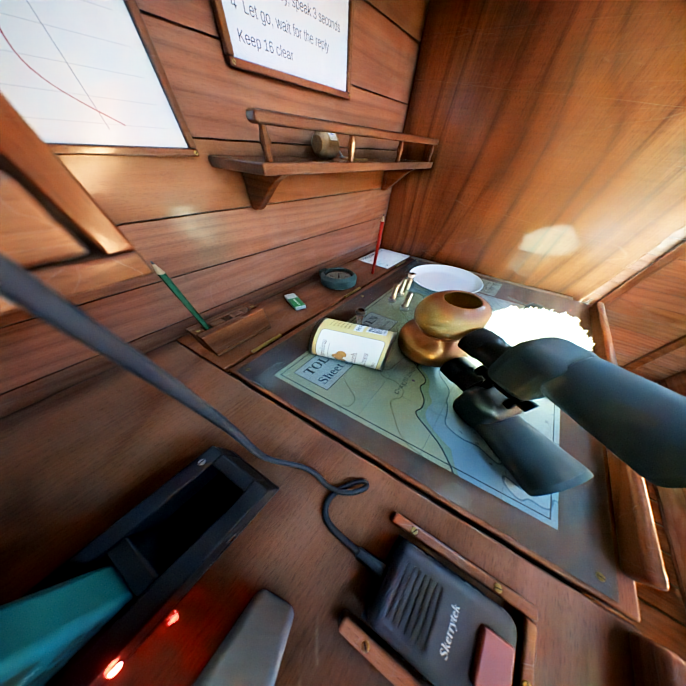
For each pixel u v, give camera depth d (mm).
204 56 221
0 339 225
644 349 1172
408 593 160
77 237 86
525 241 546
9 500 203
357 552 183
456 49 393
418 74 436
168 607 149
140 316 313
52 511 199
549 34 340
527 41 353
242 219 345
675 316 1035
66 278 88
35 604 109
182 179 262
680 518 816
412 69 432
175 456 239
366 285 567
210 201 297
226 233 338
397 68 404
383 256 705
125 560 148
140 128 212
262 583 175
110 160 213
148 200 250
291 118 231
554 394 167
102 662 120
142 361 59
